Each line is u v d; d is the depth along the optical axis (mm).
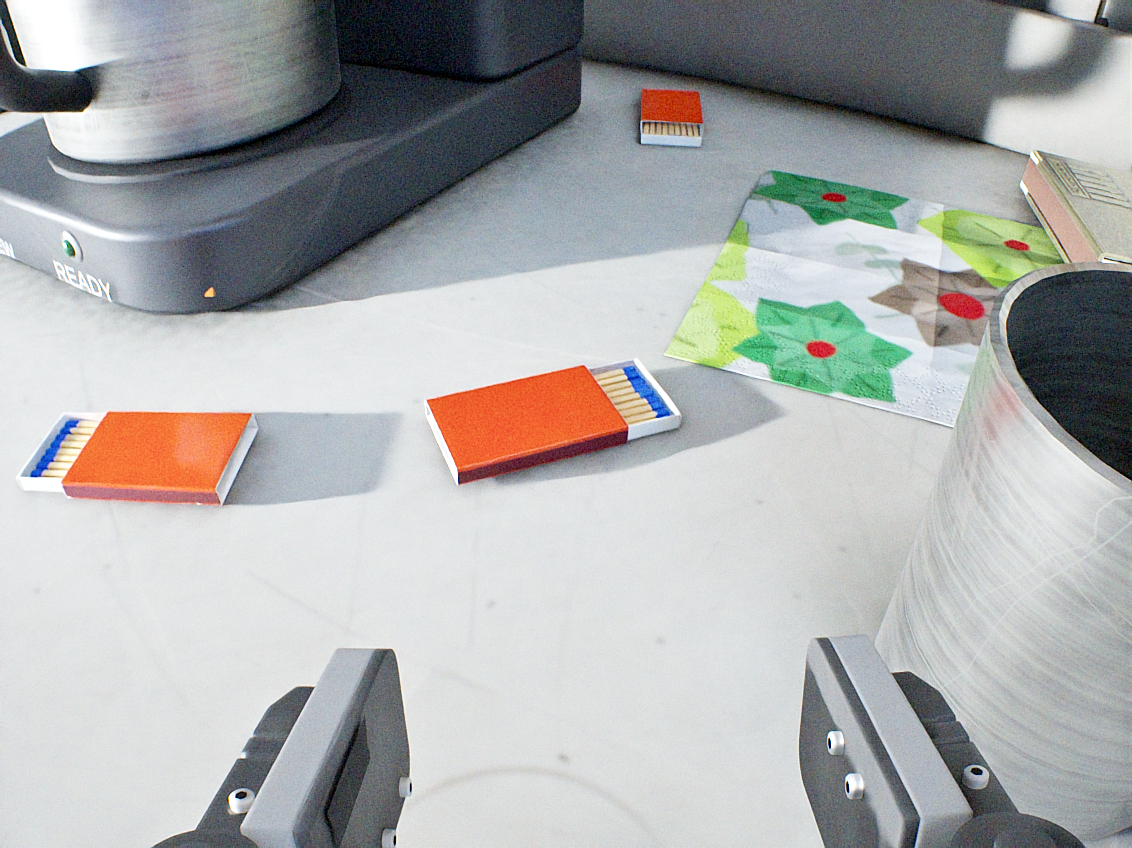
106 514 233
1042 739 137
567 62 435
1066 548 117
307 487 242
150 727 181
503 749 180
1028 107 433
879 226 364
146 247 284
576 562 221
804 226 365
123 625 203
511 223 368
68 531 227
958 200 396
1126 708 122
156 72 290
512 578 217
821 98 496
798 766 175
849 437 259
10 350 298
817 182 403
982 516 135
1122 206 345
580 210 377
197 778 172
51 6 271
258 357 292
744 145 441
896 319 308
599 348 295
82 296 328
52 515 232
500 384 267
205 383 281
